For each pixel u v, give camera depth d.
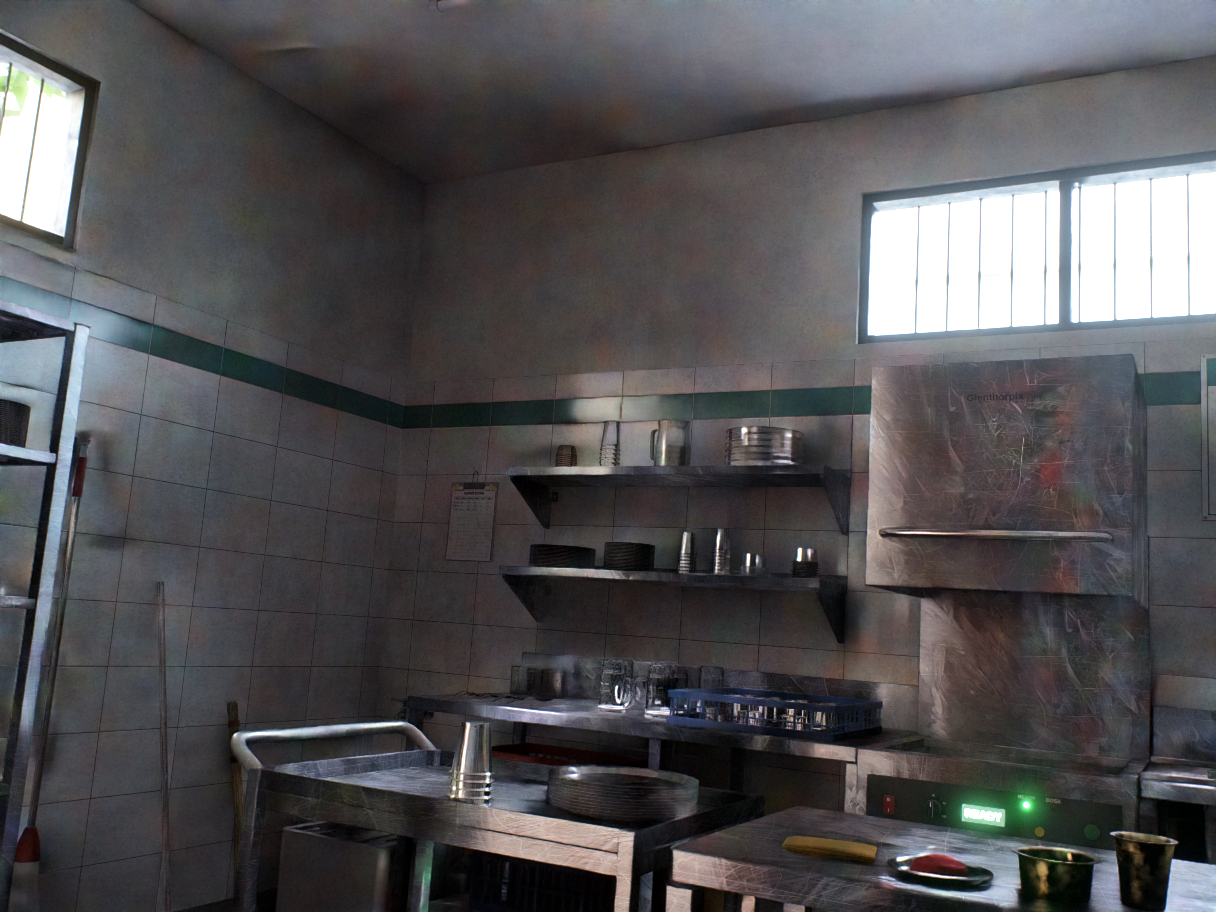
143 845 3.570
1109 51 3.457
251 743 1.834
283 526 4.124
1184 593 3.238
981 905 1.214
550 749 3.904
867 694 3.600
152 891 3.599
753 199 4.121
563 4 3.404
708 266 4.165
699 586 3.939
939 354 3.693
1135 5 3.205
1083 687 3.265
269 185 4.088
